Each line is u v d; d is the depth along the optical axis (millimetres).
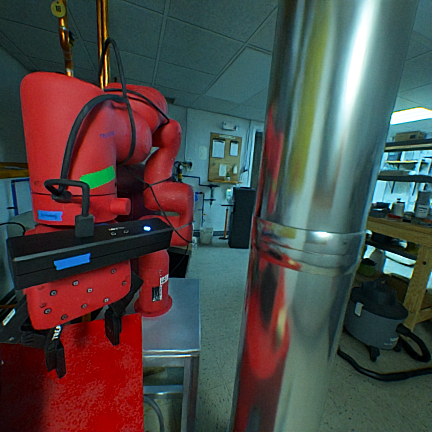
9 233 1325
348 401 1115
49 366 221
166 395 960
